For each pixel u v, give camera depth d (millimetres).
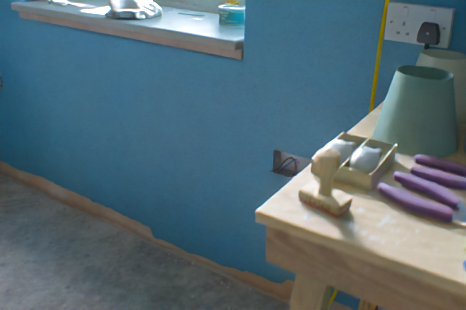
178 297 1466
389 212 554
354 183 609
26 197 1963
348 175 611
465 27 1021
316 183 578
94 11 1632
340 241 495
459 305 459
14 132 1972
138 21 1492
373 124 835
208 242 1570
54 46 1707
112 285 1498
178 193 1581
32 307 1387
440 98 705
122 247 1686
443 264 466
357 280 509
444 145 716
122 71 1567
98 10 1660
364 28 1130
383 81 1140
